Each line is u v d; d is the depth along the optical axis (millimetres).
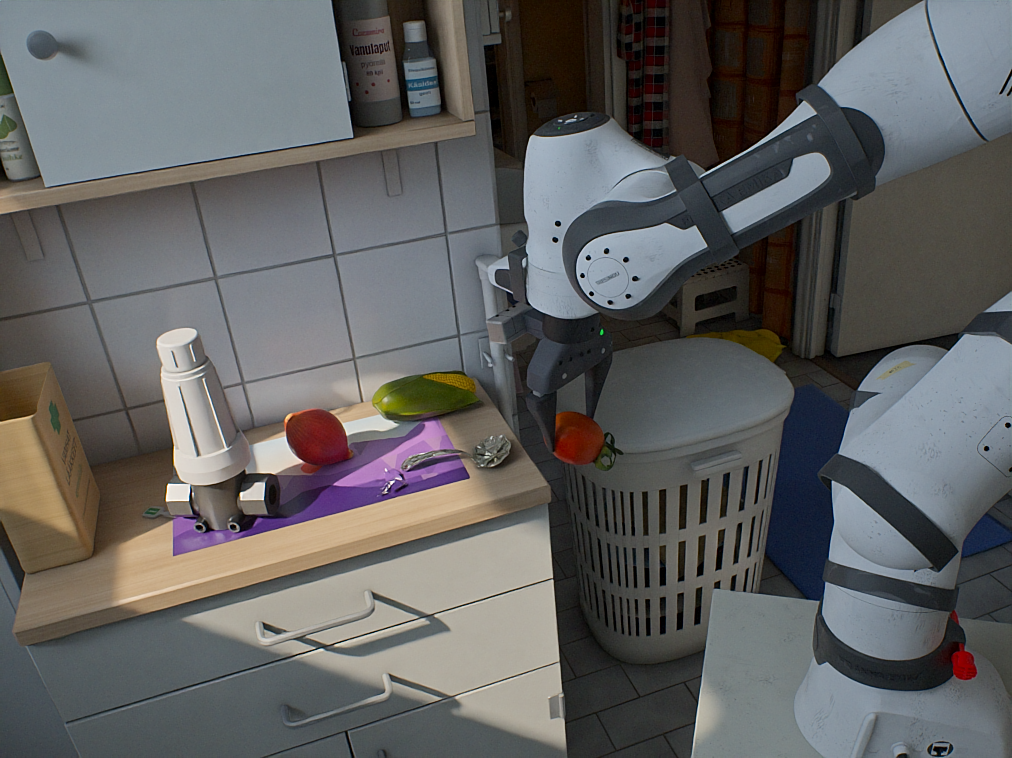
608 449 953
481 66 1113
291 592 1004
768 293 3116
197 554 983
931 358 760
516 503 1041
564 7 4086
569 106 4305
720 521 1732
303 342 1195
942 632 790
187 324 1131
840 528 677
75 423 1138
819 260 2863
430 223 1182
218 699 1036
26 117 849
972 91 570
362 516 1022
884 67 592
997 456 632
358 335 1218
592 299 707
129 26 845
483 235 1215
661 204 656
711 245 646
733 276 3252
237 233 1103
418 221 1175
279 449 1166
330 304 1184
